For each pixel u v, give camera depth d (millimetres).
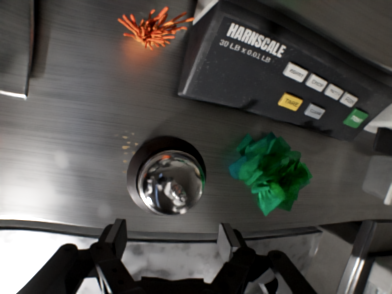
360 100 302
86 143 271
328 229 1407
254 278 119
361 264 597
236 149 343
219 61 233
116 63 263
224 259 143
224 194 352
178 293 89
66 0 225
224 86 259
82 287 340
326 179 434
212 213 352
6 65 209
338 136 363
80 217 285
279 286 100
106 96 268
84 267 109
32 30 211
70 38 236
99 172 284
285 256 117
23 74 216
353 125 339
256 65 242
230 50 224
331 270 1309
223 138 333
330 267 1321
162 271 386
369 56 244
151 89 285
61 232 319
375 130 393
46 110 244
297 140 382
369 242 585
